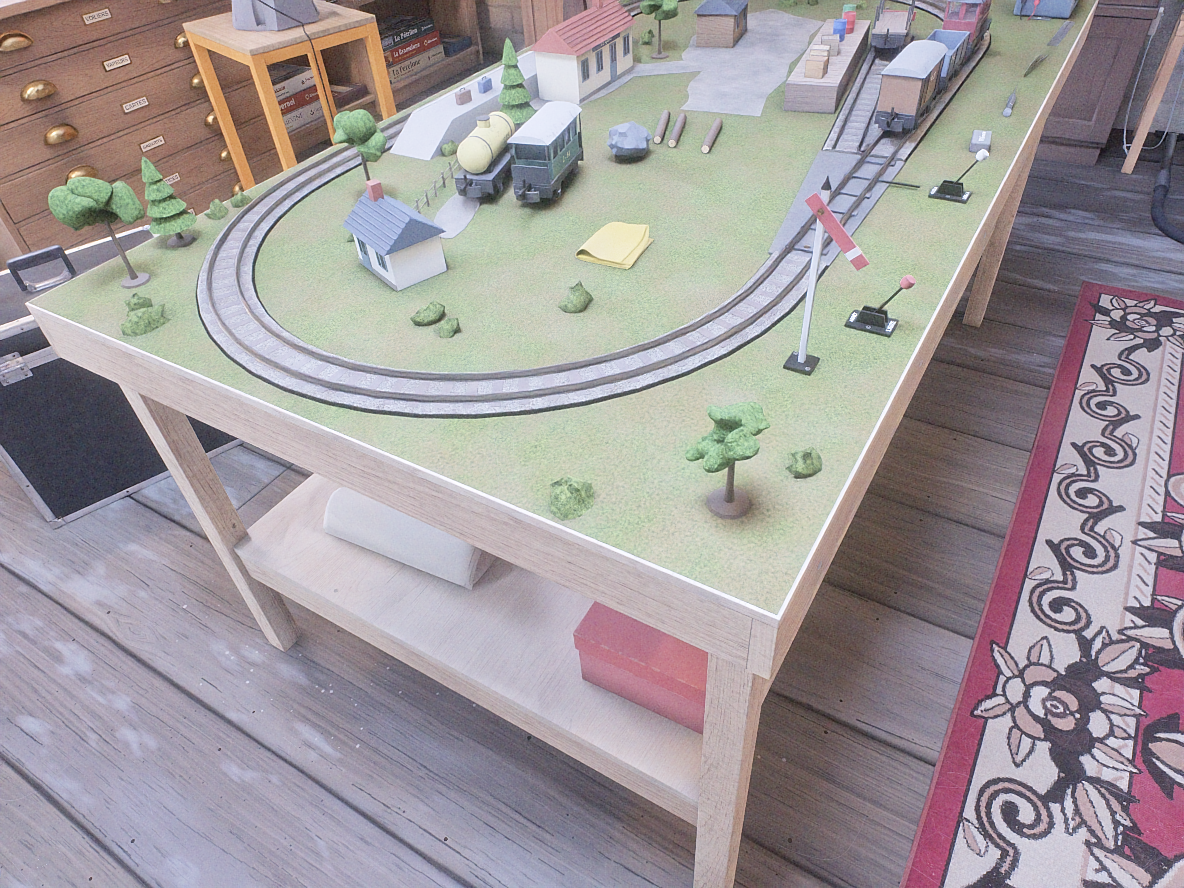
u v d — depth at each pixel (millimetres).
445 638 1160
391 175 1221
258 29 2169
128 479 1856
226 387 836
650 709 1051
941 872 1150
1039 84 1321
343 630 1547
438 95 1484
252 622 1578
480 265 992
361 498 1309
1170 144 2831
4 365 1575
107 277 1035
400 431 762
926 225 992
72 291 1013
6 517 1851
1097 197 2652
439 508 747
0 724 1444
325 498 1396
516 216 1087
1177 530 1584
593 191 1130
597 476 697
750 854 1192
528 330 876
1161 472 1703
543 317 894
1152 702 1321
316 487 1418
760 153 1189
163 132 2488
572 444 731
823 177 1106
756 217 1038
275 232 1100
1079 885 1126
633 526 651
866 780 1264
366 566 1273
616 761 1017
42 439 1694
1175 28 2740
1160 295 2187
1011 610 1471
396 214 930
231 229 1098
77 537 1786
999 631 1440
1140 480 1690
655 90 1425
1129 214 2552
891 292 884
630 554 630
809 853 1188
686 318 873
